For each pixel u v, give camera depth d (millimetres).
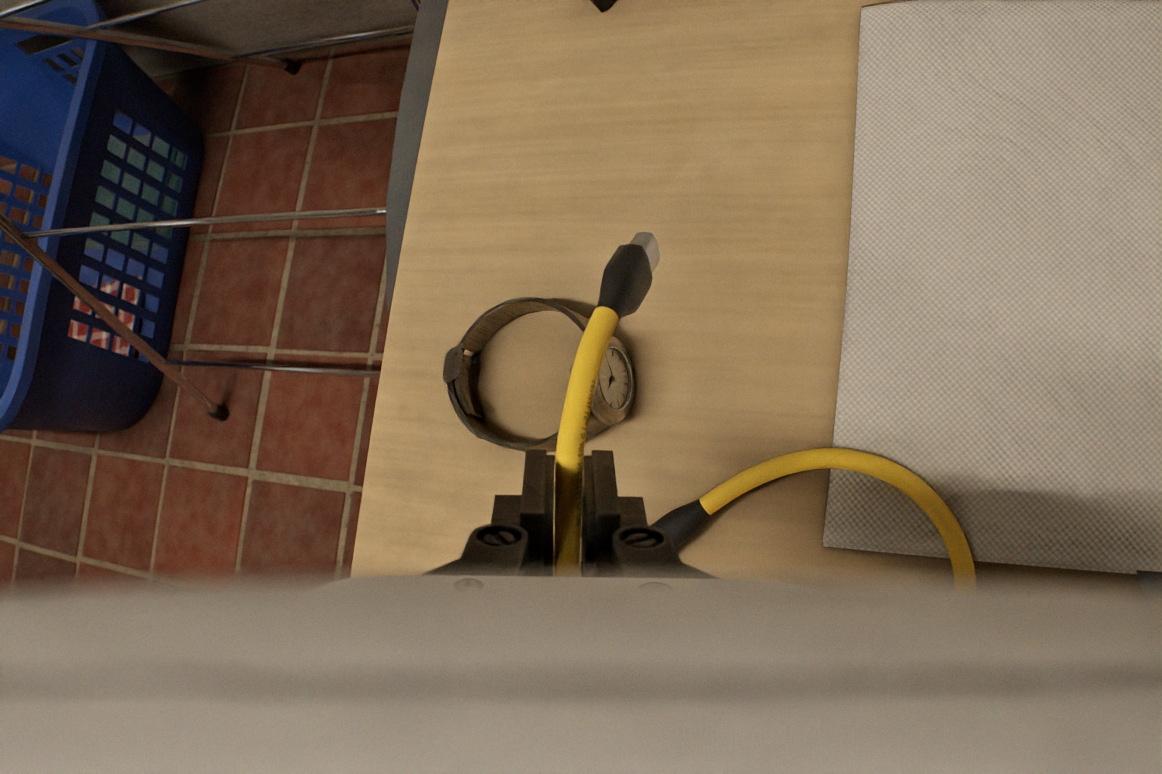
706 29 373
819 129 347
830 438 326
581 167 383
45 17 1135
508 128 400
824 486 324
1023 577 293
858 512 313
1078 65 306
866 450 315
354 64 1241
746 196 354
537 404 371
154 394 1262
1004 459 295
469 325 390
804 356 335
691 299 355
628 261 254
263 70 1310
